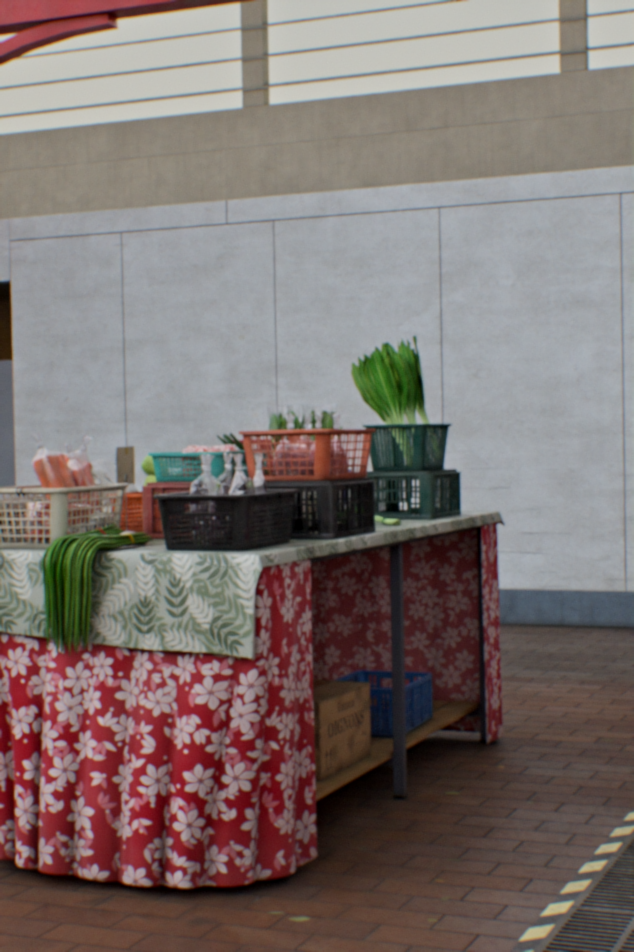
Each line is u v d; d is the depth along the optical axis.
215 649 3.985
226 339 10.401
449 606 6.084
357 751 4.929
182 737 4.024
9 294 14.642
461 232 9.751
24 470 11.043
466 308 9.755
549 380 9.567
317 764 4.676
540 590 9.618
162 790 4.033
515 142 14.406
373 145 14.941
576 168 14.196
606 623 9.467
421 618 6.135
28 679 4.214
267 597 4.004
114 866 4.099
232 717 4.010
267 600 4.004
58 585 4.100
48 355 10.936
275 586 4.059
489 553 5.878
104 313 10.752
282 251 10.223
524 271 9.605
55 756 4.147
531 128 14.344
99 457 10.805
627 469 9.401
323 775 4.694
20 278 11.003
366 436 4.771
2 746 4.258
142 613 4.072
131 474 4.940
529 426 9.625
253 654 3.925
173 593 4.033
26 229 10.966
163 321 10.578
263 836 4.073
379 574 6.191
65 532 4.304
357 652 6.254
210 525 4.109
